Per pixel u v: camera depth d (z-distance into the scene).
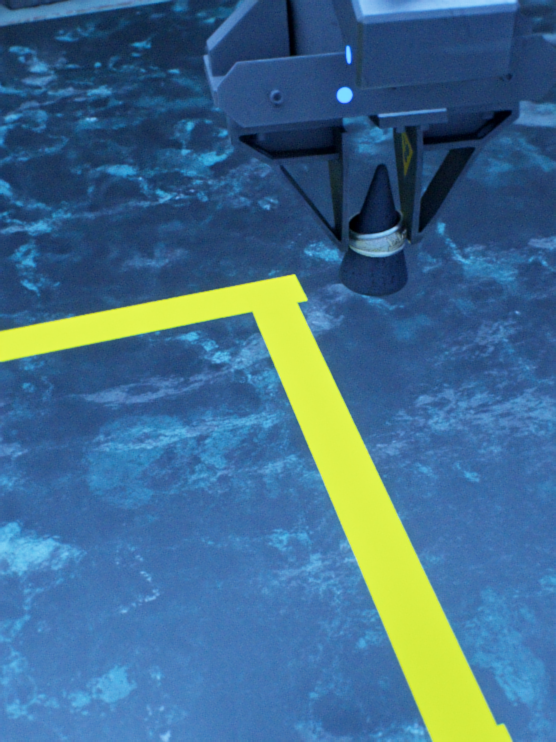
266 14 0.383
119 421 0.679
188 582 0.584
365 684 0.534
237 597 0.576
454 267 0.787
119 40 1.093
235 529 0.611
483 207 0.844
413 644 0.550
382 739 0.511
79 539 0.609
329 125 0.400
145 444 0.663
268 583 0.582
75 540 0.609
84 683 0.540
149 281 0.787
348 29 0.303
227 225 0.837
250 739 0.514
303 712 0.523
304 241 0.818
